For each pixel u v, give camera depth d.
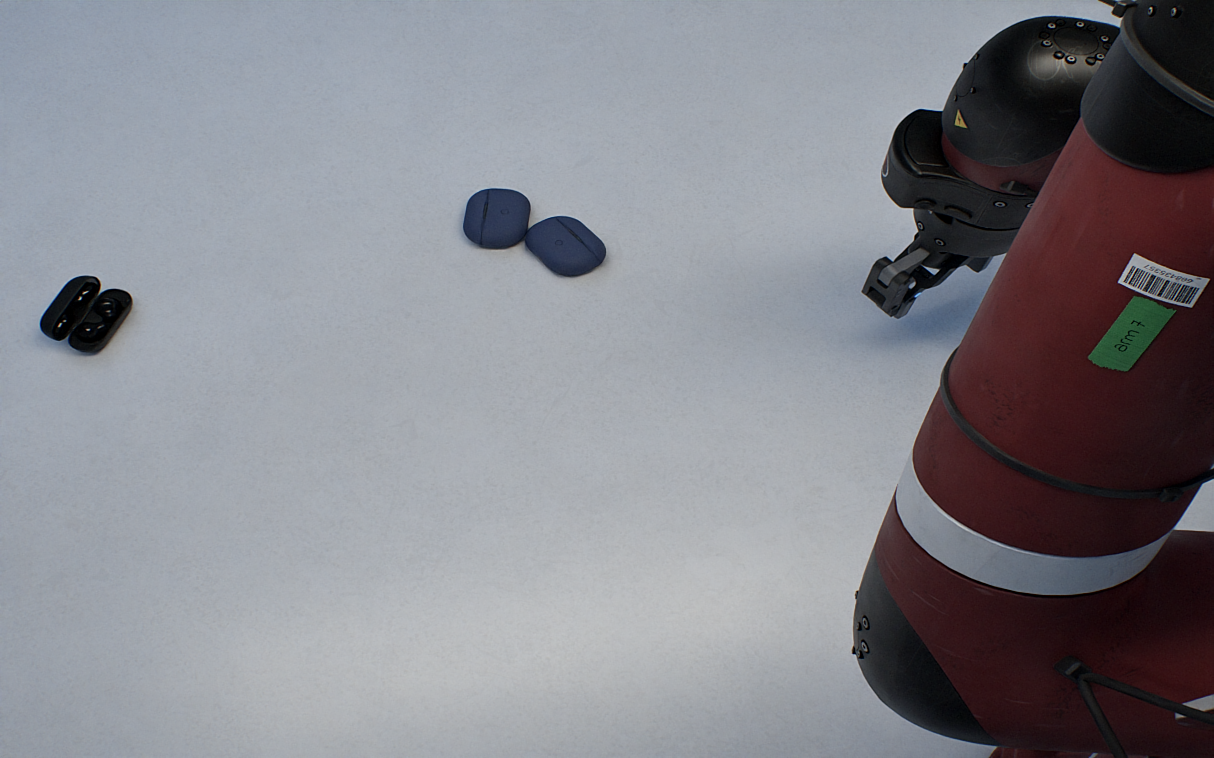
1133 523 0.524
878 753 0.951
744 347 1.092
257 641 0.976
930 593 0.587
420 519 1.021
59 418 1.049
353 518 1.020
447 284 1.110
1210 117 0.386
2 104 1.183
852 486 1.042
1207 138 0.389
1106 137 0.422
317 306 1.098
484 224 1.110
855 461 1.051
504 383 1.072
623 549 1.015
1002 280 0.496
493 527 1.020
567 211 1.144
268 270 1.112
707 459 1.049
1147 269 0.428
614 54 1.220
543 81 1.204
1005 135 0.775
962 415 0.525
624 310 1.104
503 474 1.039
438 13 1.237
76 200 1.138
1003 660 0.596
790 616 0.995
